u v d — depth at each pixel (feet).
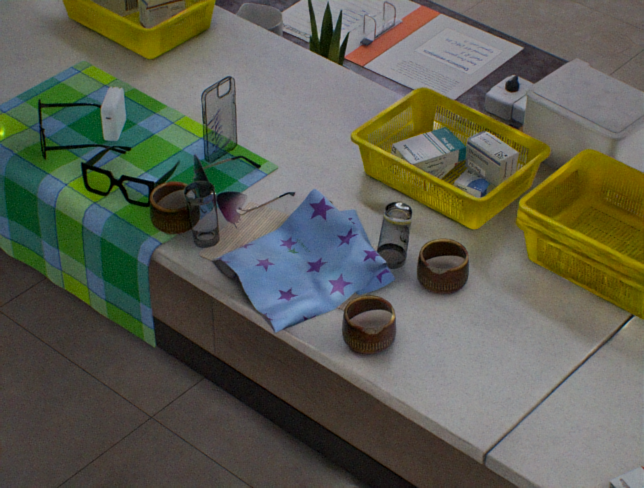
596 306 8.418
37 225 9.430
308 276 8.564
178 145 9.532
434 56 11.894
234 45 10.476
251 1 12.532
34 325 13.042
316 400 11.599
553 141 9.339
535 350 8.137
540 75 11.719
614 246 8.716
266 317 8.311
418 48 11.982
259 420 12.202
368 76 11.678
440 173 9.252
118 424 12.148
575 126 9.145
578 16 17.146
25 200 9.389
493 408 7.796
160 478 11.710
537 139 9.154
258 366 11.929
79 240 9.161
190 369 12.646
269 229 8.896
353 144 9.585
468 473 10.717
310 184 9.255
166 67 10.249
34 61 10.287
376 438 11.294
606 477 7.440
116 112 9.429
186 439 12.031
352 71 11.040
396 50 11.955
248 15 11.479
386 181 9.231
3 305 13.241
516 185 9.020
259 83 10.112
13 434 12.049
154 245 8.761
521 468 7.479
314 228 8.762
